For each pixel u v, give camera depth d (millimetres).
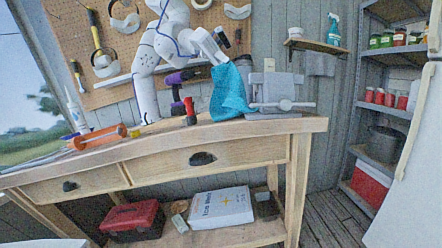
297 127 431
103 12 268
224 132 370
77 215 432
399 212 569
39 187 202
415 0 415
